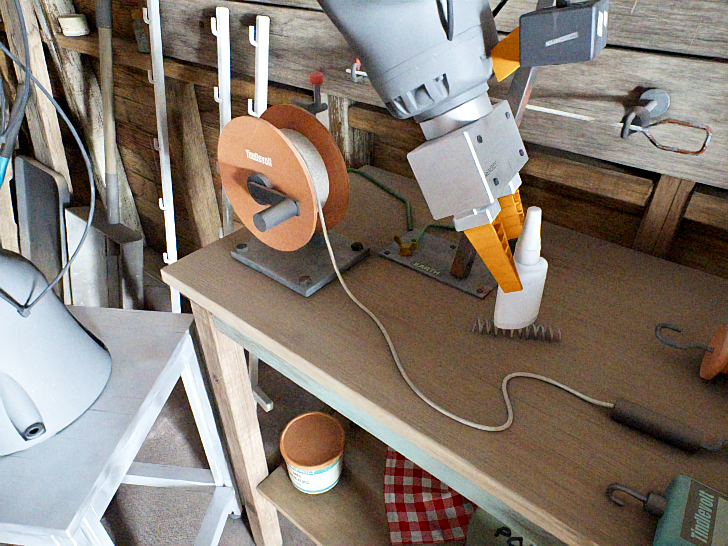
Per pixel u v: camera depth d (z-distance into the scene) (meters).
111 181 1.510
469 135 0.356
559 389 0.503
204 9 1.044
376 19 0.342
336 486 0.956
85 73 1.684
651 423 0.448
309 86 0.955
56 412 0.660
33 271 0.646
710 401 0.489
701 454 0.441
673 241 0.768
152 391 0.728
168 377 0.779
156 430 1.397
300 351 0.549
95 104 1.745
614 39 0.601
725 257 0.732
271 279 0.659
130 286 1.512
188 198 1.511
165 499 1.230
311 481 0.914
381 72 0.370
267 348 0.580
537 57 0.327
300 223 0.586
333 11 0.358
